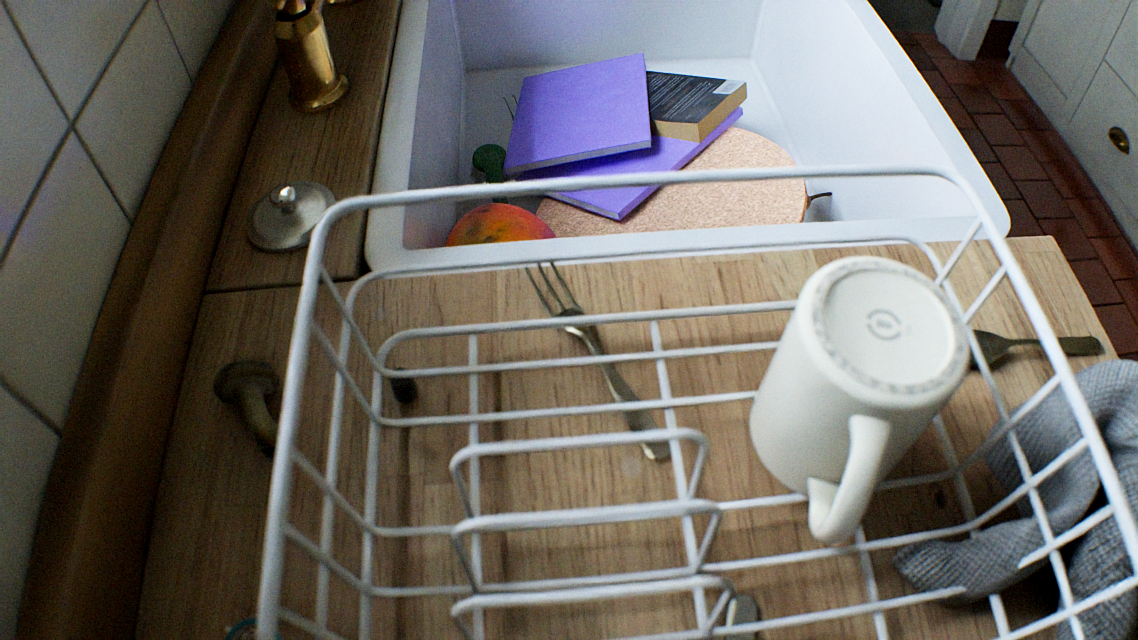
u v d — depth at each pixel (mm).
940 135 536
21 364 296
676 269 446
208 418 394
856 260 294
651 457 370
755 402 348
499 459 375
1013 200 1728
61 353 330
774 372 312
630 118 796
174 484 369
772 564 313
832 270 291
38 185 318
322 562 265
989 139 1880
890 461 295
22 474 288
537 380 403
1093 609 262
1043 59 1889
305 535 351
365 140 534
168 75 460
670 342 414
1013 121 1934
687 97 814
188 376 412
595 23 925
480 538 349
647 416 383
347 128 544
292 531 239
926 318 276
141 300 373
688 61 980
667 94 834
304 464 260
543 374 405
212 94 487
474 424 365
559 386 400
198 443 384
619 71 889
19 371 294
